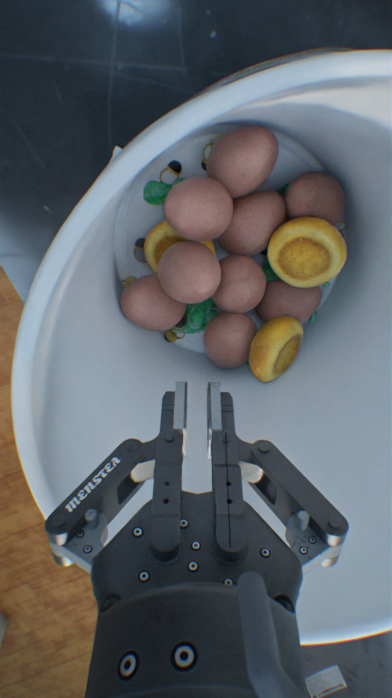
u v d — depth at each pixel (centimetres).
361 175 46.8
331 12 50.3
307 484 23.5
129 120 52.2
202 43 50.3
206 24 49.7
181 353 60.0
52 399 27.2
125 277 58.1
